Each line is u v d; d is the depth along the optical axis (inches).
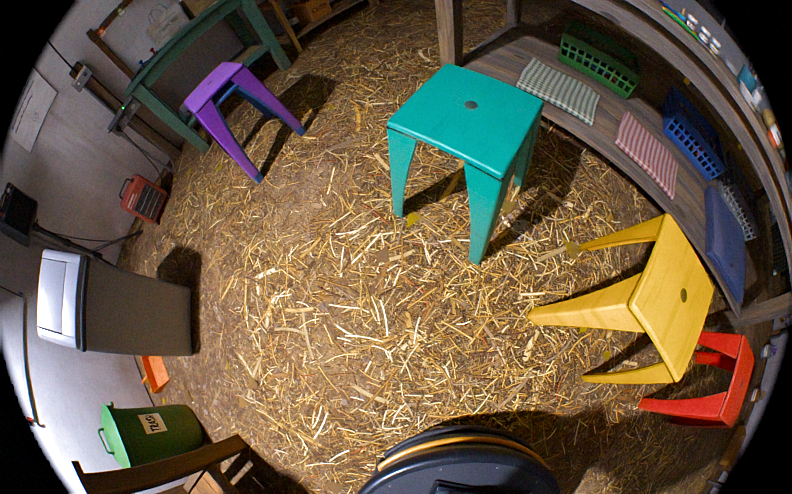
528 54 31.36
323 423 28.76
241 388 32.01
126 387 29.11
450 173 35.70
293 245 37.05
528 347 27.24
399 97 42.17
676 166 20.21
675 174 20.02
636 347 23.08
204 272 39.53
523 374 26.38
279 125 46.36
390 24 53.15
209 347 35.04
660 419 17.28
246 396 31.51
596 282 27.37
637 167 22.61
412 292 31.94
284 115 37.89
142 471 9.44
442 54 30.08
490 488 14.86
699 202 18.40
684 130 17.78
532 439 23.31
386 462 20.16
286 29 46.93
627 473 15.79
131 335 22.48
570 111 26.03
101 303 17.93
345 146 40.70
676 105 16.99
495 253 31.36
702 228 17.45
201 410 31.87
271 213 39.68
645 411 19.14
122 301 22.23
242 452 28.60
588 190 30.98
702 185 18.62
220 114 28.79
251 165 38.63
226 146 32.70
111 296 20.17
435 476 16.38
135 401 28.90
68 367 14.01
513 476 14.90
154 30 21.21
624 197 29.33
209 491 18.35
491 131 16.88
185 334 34.49
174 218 46.51
